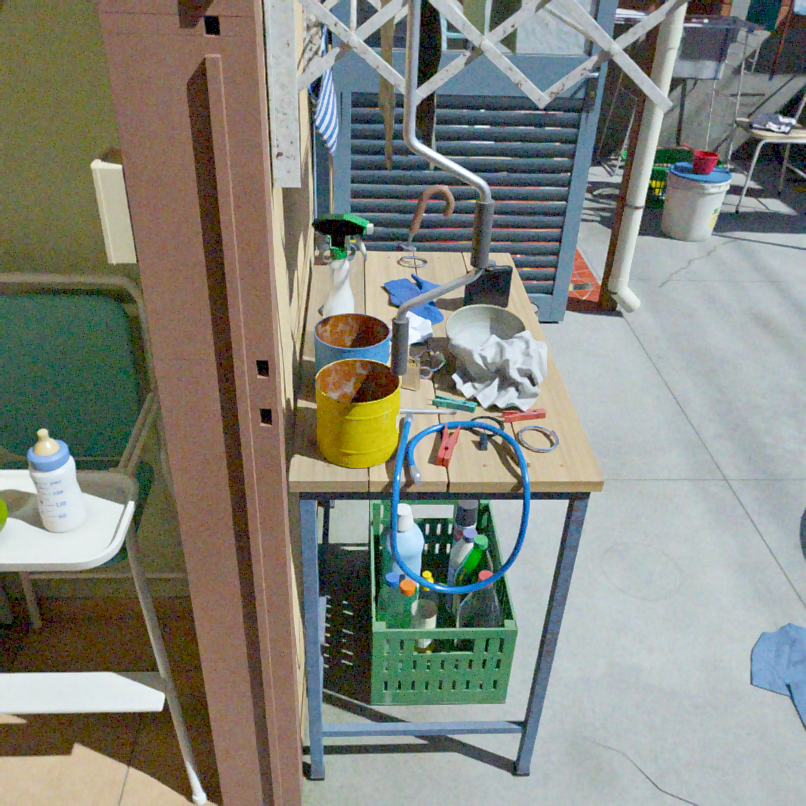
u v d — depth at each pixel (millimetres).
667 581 2126
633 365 3107
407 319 1017
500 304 1667
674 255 4090
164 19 778
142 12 774
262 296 949
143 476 1500
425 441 1262
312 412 1320
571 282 3759
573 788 1622
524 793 1609
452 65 951
